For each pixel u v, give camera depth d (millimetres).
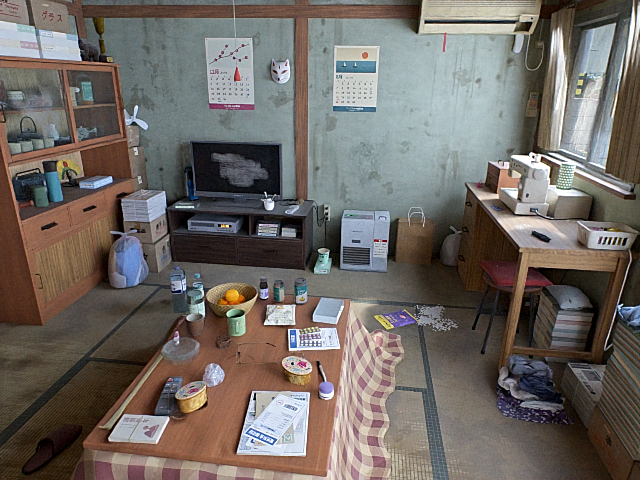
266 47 3373
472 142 3425
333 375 1637
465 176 3520
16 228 2427
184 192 3864
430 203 3629
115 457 1301
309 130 3548
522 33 3032
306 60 3359
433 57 3254
